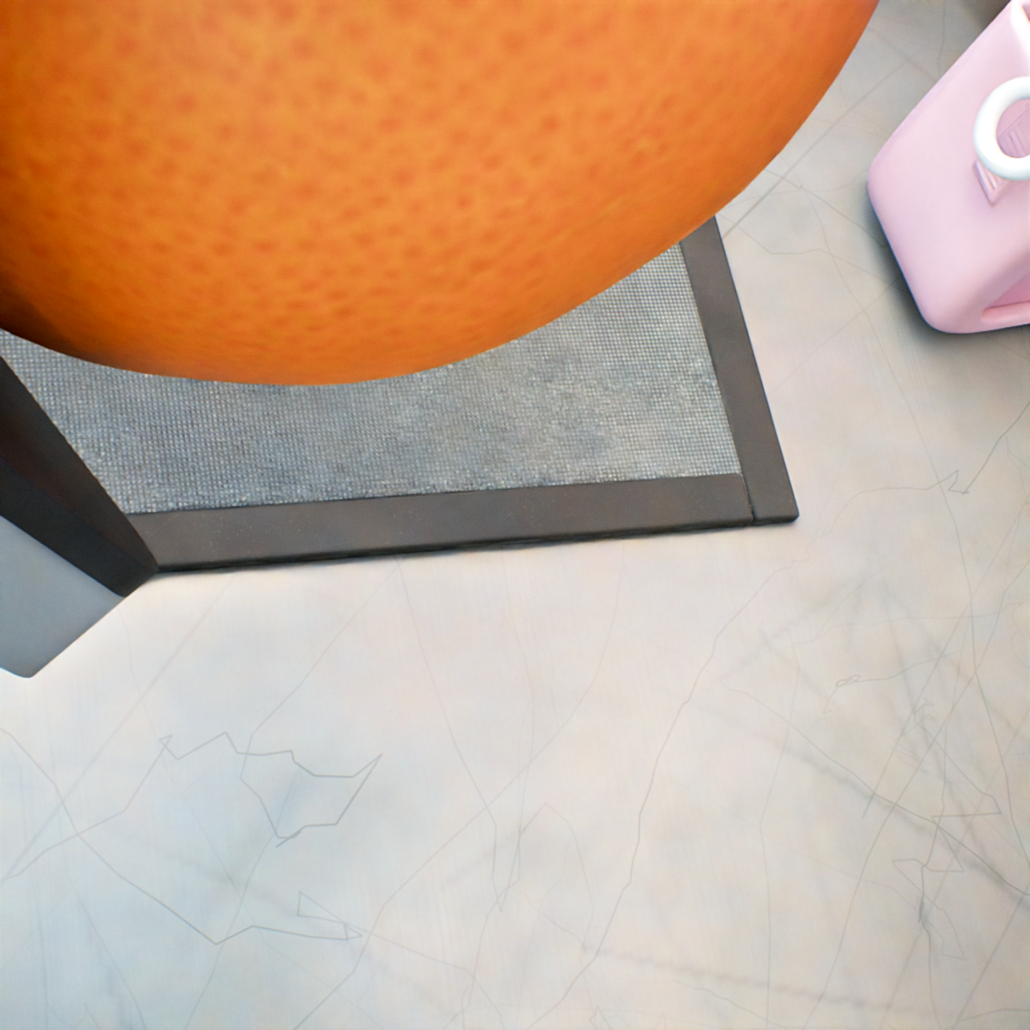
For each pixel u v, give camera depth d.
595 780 0.214
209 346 0.059
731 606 0.231
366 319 0.057
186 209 0.052
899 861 0.224
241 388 0.216
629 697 0.220
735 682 0.226
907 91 0.284
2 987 0.180
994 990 0.221
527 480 0.225
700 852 0.214
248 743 0.200
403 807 0.204
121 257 0.055
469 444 0.224
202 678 0.202
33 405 0.071
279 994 0.190
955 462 0.255
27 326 0.062
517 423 0.228
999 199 0.230
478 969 0.199
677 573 0.230
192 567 0.205
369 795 0.203
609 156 0.054
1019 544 0.253
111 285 0.056
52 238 0.055
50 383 0.208
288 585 0.210
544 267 0.058
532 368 0.233
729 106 0.055
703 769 0.219
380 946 0.196
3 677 0.194
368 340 0.058
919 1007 0.216
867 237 0.267
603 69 0.051
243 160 0.051
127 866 0.190
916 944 0.220
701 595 0.230
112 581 0.063
